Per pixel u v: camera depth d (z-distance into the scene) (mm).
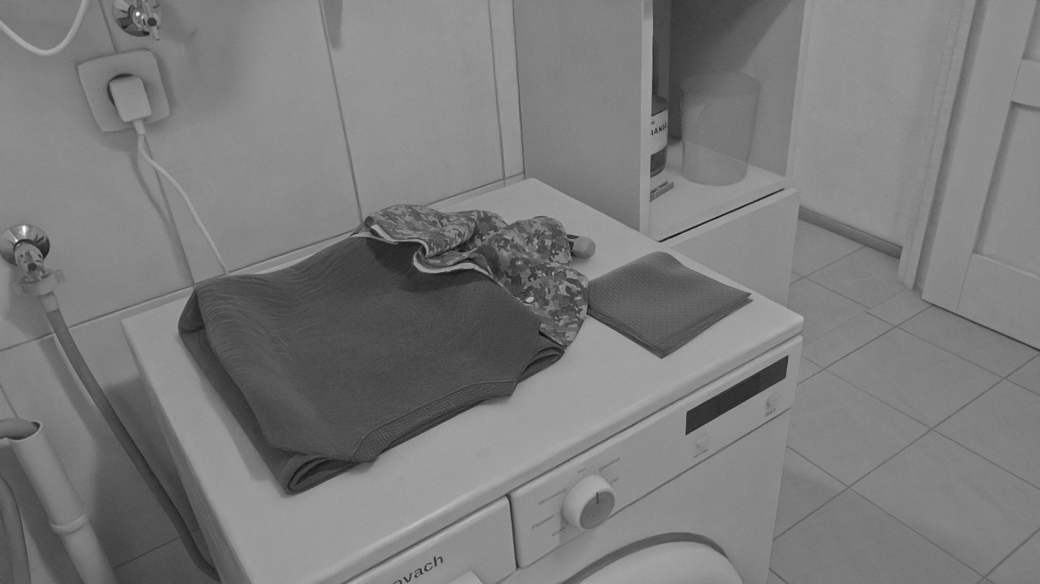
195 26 979
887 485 1787
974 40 2033
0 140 914
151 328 943
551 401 781
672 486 862
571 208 1129
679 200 1243
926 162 2255
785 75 1217
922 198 2290
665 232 1178
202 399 823
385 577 663
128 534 1212
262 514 683
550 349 827
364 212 1214
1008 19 1909
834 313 2354
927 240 2337
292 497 698
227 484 717
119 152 989
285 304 913
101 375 1090
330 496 695
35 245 950
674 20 1365
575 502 746
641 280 934
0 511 1027
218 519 690
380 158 1192
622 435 771
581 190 1230
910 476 1805
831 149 2658
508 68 1253
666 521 885
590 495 744
